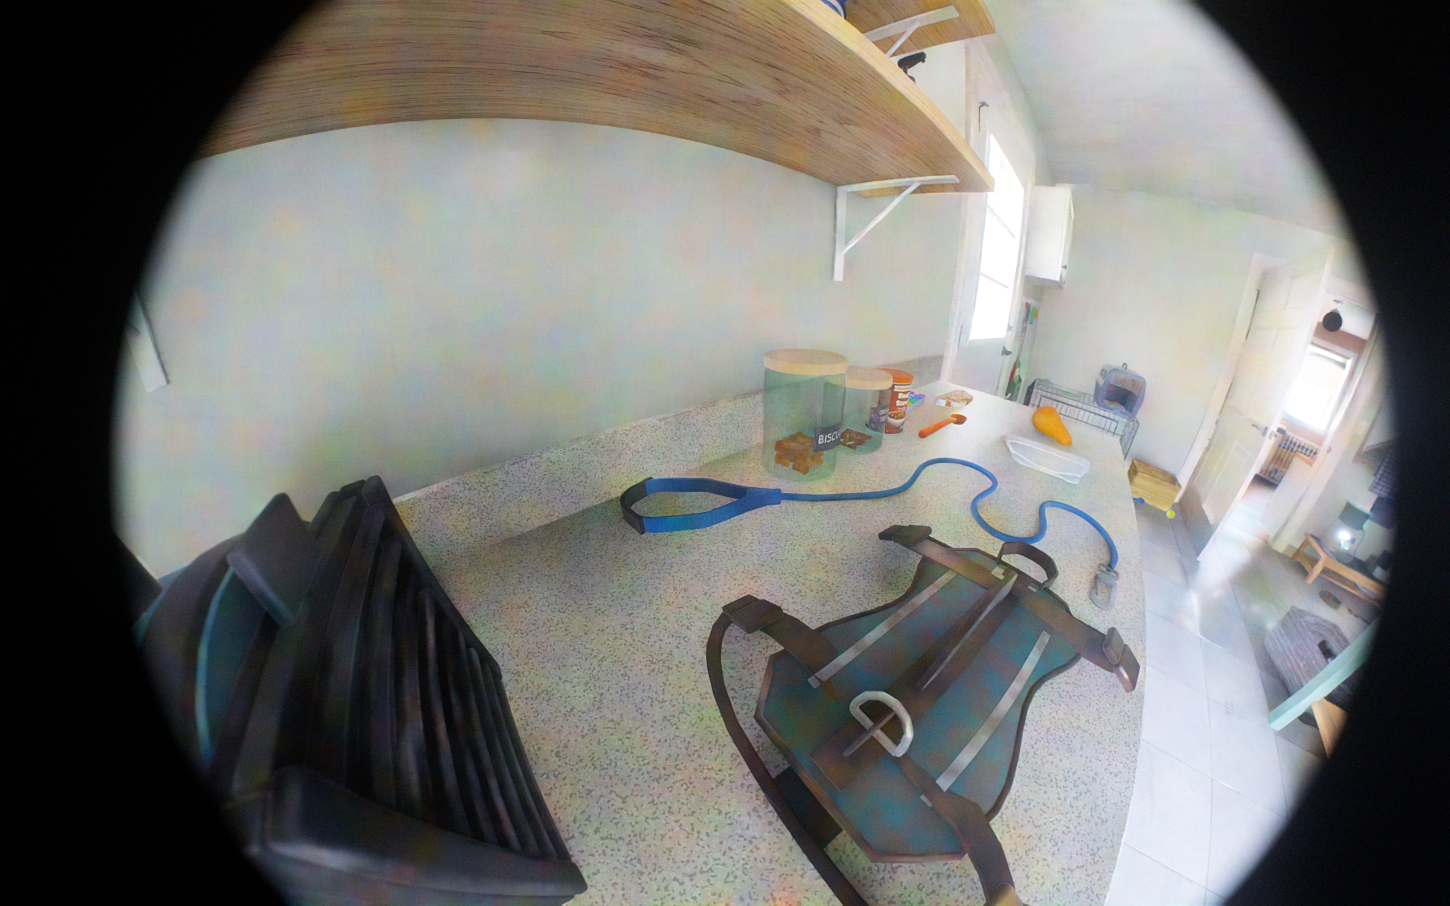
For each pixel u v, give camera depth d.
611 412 0.413
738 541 0.370
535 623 0.260
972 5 0.210
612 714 0.199
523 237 0.269
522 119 0.210
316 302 0.160
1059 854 0.096
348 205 0.148
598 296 0.347
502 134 0.207
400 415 0.249
